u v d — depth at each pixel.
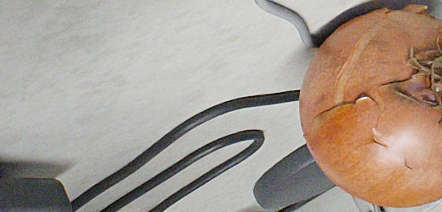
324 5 0.322
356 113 0.308
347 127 0.310
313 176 0.532
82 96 0.287
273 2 0.296
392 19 0.329
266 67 0.351
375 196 0.322
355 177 0.316
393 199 0.321
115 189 0.398
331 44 0.328
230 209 0.561
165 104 0.332
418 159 0.310
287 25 0.321
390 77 0.310
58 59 0.255
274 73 0.363
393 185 0.315
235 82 0.349
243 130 0.415
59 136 0.308
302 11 0.316
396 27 0.324
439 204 0.651
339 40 0.326
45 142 0.306
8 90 0.256
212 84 0.338
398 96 0.308
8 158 0.302
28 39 0.235
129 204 0.432
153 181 0.408
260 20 0.304
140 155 0.369
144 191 0.409
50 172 0.336
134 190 0.410
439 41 0.321
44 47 0.244
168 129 0.359
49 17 0.230
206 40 0.296
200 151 0.403
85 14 0.239
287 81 0.381
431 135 0.309
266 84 0.371
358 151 0.310
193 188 0.450
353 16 0.348
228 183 0.496
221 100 0.360
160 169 0.405
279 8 0.296
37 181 0.309
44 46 0.243
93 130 0.319
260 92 0.376
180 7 0.264
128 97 0.307
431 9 0.392
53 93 0.274
